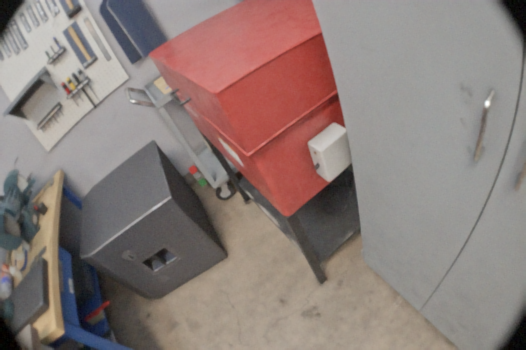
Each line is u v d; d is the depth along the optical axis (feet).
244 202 5.826
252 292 4.411
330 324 3.594
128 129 5.289
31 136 3.960
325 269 4.245
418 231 1.992
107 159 5.308
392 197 2.082
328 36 1.499
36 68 3.382
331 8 1.289
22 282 2.416
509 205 0.937
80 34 3.650
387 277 3.331
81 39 3.717
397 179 1.867
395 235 2.424
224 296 4.521
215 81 1.734
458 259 1.623
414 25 0.922
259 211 5.530
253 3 3.334
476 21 0.616
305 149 2.347
